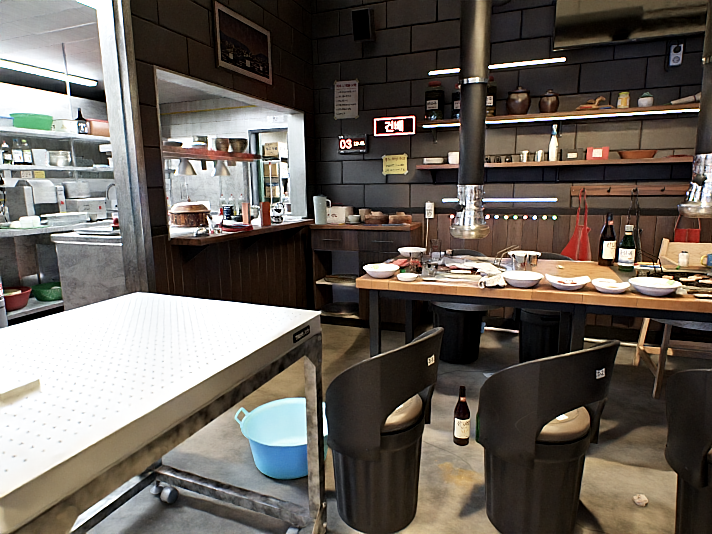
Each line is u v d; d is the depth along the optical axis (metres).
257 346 1.078
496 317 3.644
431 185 3.656
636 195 3.160
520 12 3.229
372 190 3.843
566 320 2.434
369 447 1.421
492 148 3.445
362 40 3.523
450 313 2.906
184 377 0.909
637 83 3.050
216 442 2.102
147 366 0.968
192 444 2.089
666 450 1.416
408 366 1.367
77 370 0.952
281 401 2.101
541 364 1.283
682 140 3.013
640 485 1.761
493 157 3.454
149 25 2.220
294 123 3.779
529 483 1.425
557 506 1.426
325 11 3.737
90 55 4.989
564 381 1.287
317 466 1.414
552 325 2.679
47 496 0.623
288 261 3.625
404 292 2.052
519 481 1.439
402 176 3.730
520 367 1.313
